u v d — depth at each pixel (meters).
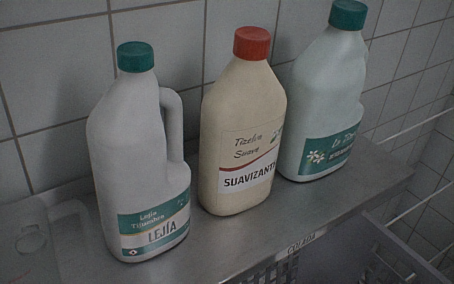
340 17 0.592
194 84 0.691
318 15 0.776
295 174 0.720
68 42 0.527
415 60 1.100
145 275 0.564
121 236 0.536
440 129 1.449
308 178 0.729
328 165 0.733
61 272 0.557
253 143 0.579
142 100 0.445
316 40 0.631
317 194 0.715
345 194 0.720
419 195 1.610
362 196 0.719
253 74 0.529
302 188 0.724
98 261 0.575
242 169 0.600
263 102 0.551
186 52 0.645
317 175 0.734
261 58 0.521
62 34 0.517
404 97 1.184
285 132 0.693
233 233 0.633
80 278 0.552
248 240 0.625
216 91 0.547
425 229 1.635
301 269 1.026
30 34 0.494
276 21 0.721
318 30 0.800
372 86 1.041
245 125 0.550
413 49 1.061
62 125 0.588
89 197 0.669
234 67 0.535
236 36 0.513
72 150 0.622
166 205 0.536
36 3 0.479
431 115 1.381
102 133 0.448
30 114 0.551
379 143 0.964
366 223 0.942
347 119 0.683
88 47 0.547
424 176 1.564
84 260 0.575
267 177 0.651
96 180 0.508
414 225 1.675
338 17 0.594
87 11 0.519
